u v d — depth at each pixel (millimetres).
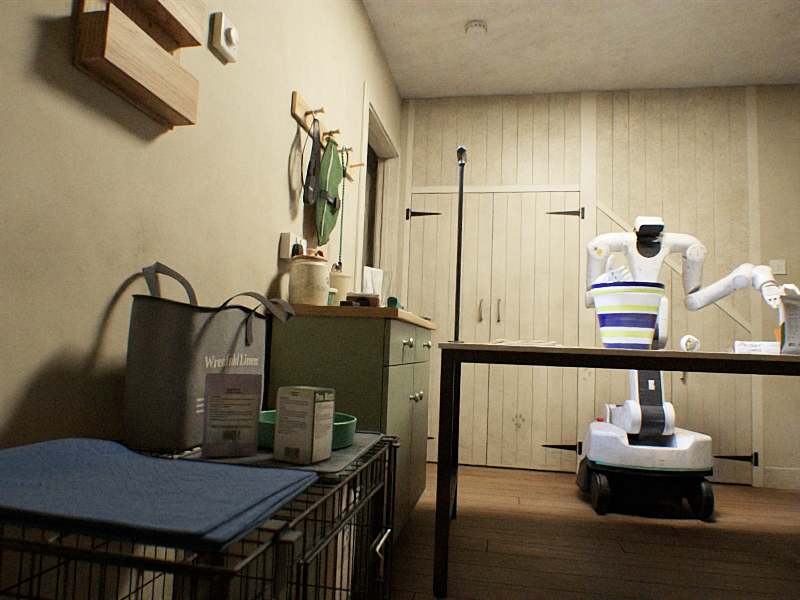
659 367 1561
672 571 1841
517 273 3503
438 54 3161
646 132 3432
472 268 3560
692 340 1774
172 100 1075
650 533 2239
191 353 933
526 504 2618
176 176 1203
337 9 2300
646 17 2719
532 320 3458
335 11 2274
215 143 1362
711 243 3299
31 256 833
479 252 3561
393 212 3598
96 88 957
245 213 1531
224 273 1423
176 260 1212
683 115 3398
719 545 2114
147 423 915
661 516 2487
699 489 2473
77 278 927
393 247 3582
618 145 3457
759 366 1523
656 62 3135
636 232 2676
